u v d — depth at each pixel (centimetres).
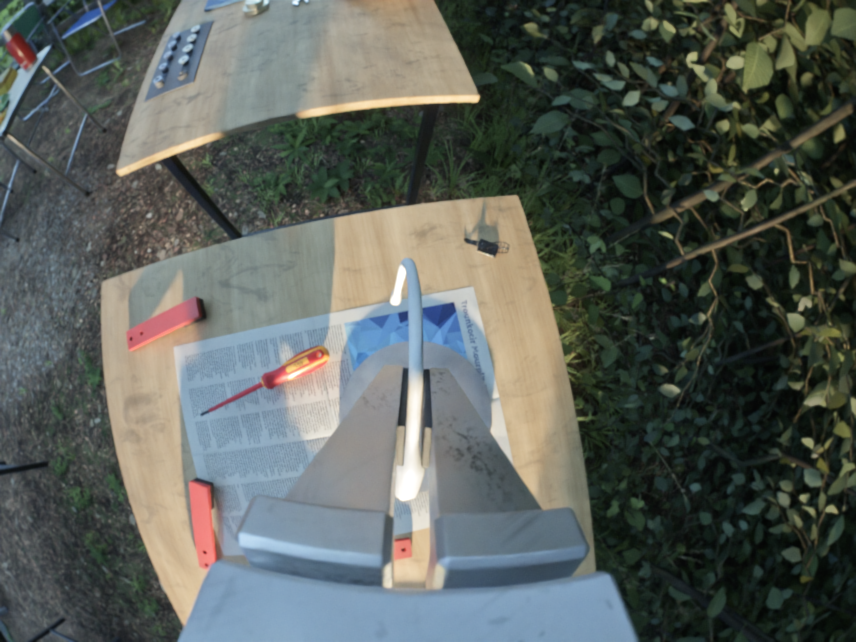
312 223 43.4
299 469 38.0
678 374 61.0
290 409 39.1
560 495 42.4
